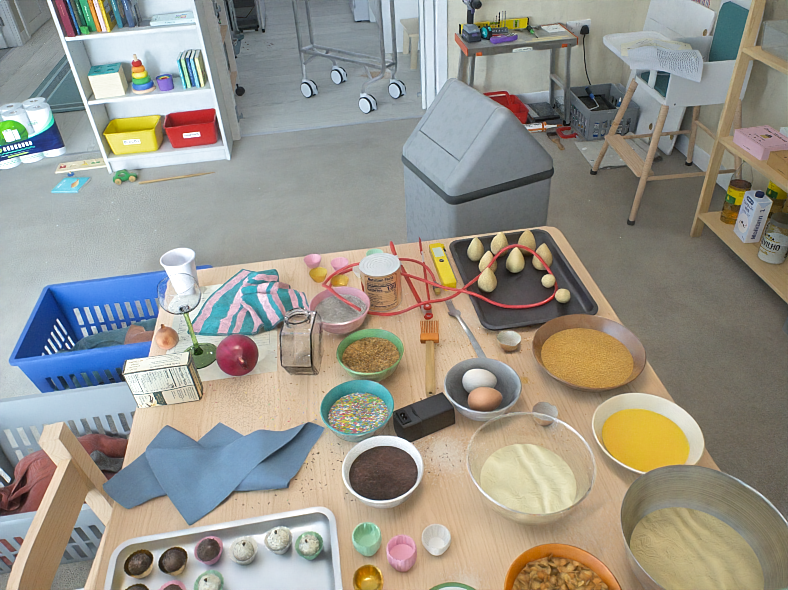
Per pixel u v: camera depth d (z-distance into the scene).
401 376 1.140
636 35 2.819
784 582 0.747
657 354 2.216
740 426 1.951
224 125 3.573
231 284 1.380
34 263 2.885
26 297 2.680
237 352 1.118
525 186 1.990
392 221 3.008
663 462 0.942
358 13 5.694
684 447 0.961
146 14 3.351
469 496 0.938
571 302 1.277
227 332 1.253
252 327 1.261
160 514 0.941
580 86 3.780
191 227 3.062
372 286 1.251
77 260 2.885
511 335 1.184
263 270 1.425
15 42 5.698
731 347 2.224
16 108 3.675
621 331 1.146
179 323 1.291
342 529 0.906
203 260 2.831
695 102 2.644
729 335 2.272
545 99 3.980
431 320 1.258
